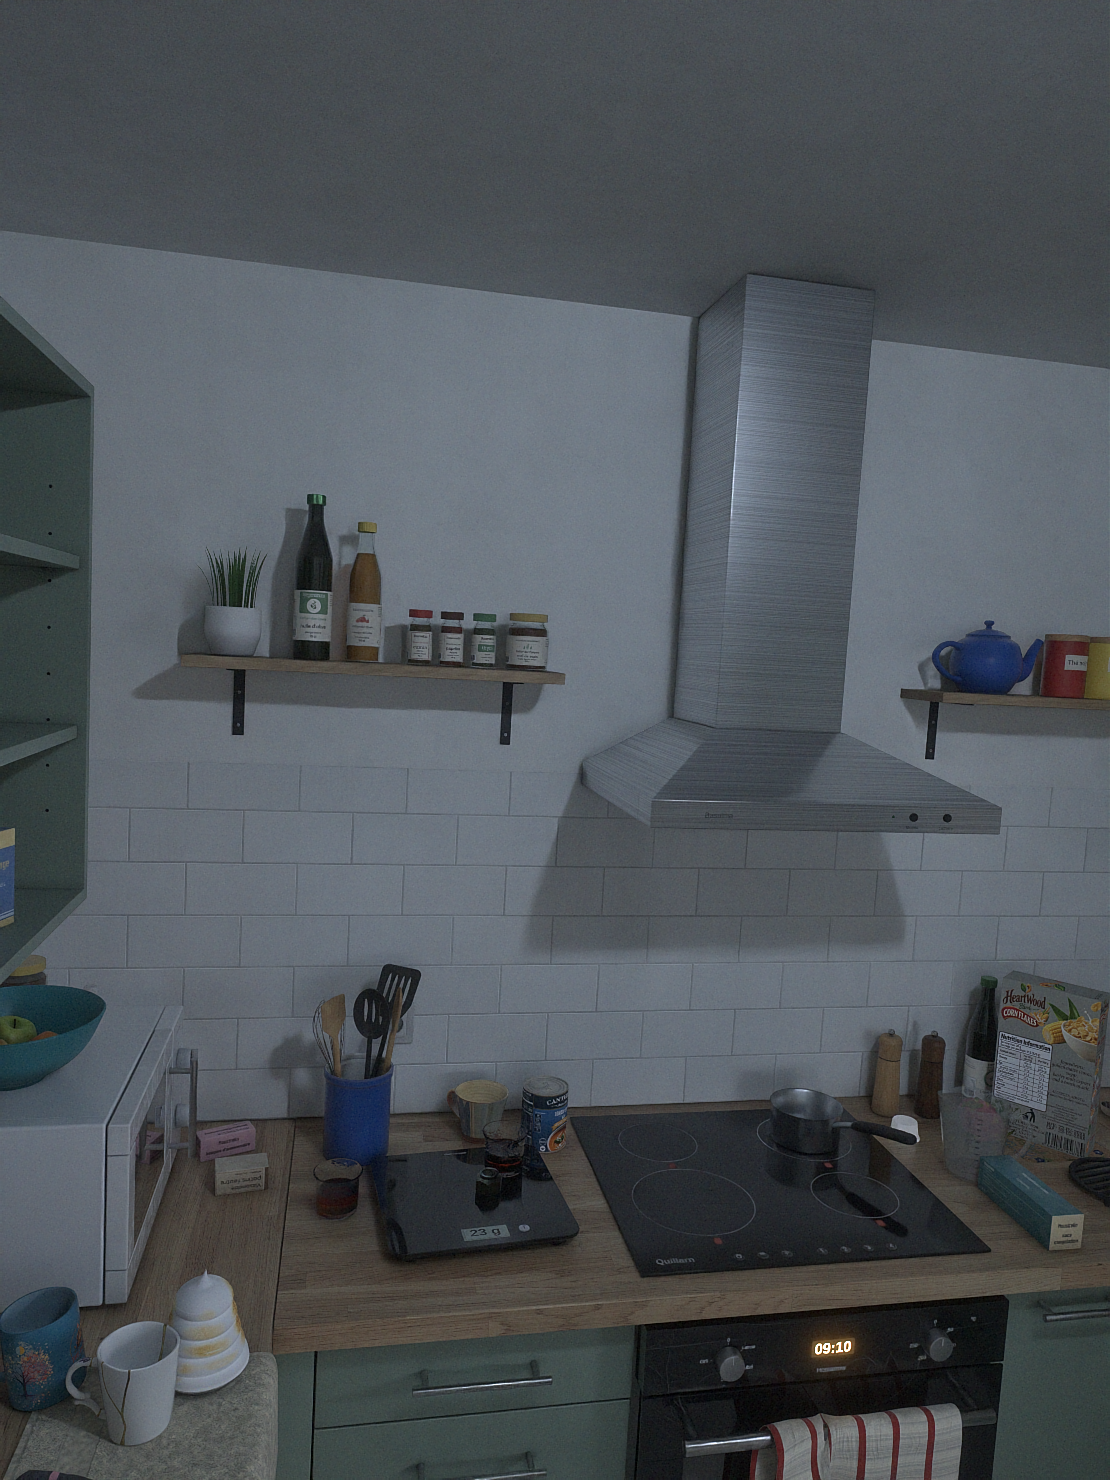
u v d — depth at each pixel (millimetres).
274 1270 1515
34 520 1403
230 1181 1711
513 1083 2071
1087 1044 1982
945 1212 1768
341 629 1925
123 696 1861
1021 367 2146
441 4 1059
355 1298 1462
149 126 1353
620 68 1157
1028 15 1024
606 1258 1591
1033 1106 2050
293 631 1816
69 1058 1464
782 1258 1606
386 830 1971
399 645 1949
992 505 2164
